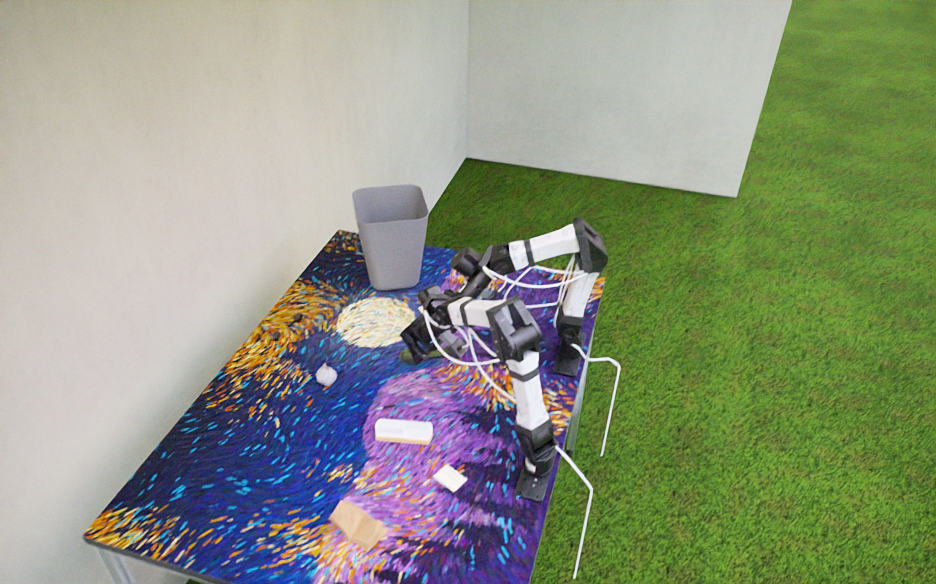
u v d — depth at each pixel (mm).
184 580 2485
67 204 1662
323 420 1925
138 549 1612
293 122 2614
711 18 4115
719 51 4208
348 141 3113
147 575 2263
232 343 2494
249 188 2410
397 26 3405
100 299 1826
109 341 1888
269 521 1673
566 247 1880
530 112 4778
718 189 4712
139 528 1655
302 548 1618
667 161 4701
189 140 2052
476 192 4742
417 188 2351
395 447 1854
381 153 3517
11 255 1540
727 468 2945
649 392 3287
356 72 3058
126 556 1655
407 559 1600
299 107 2636
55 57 1552
